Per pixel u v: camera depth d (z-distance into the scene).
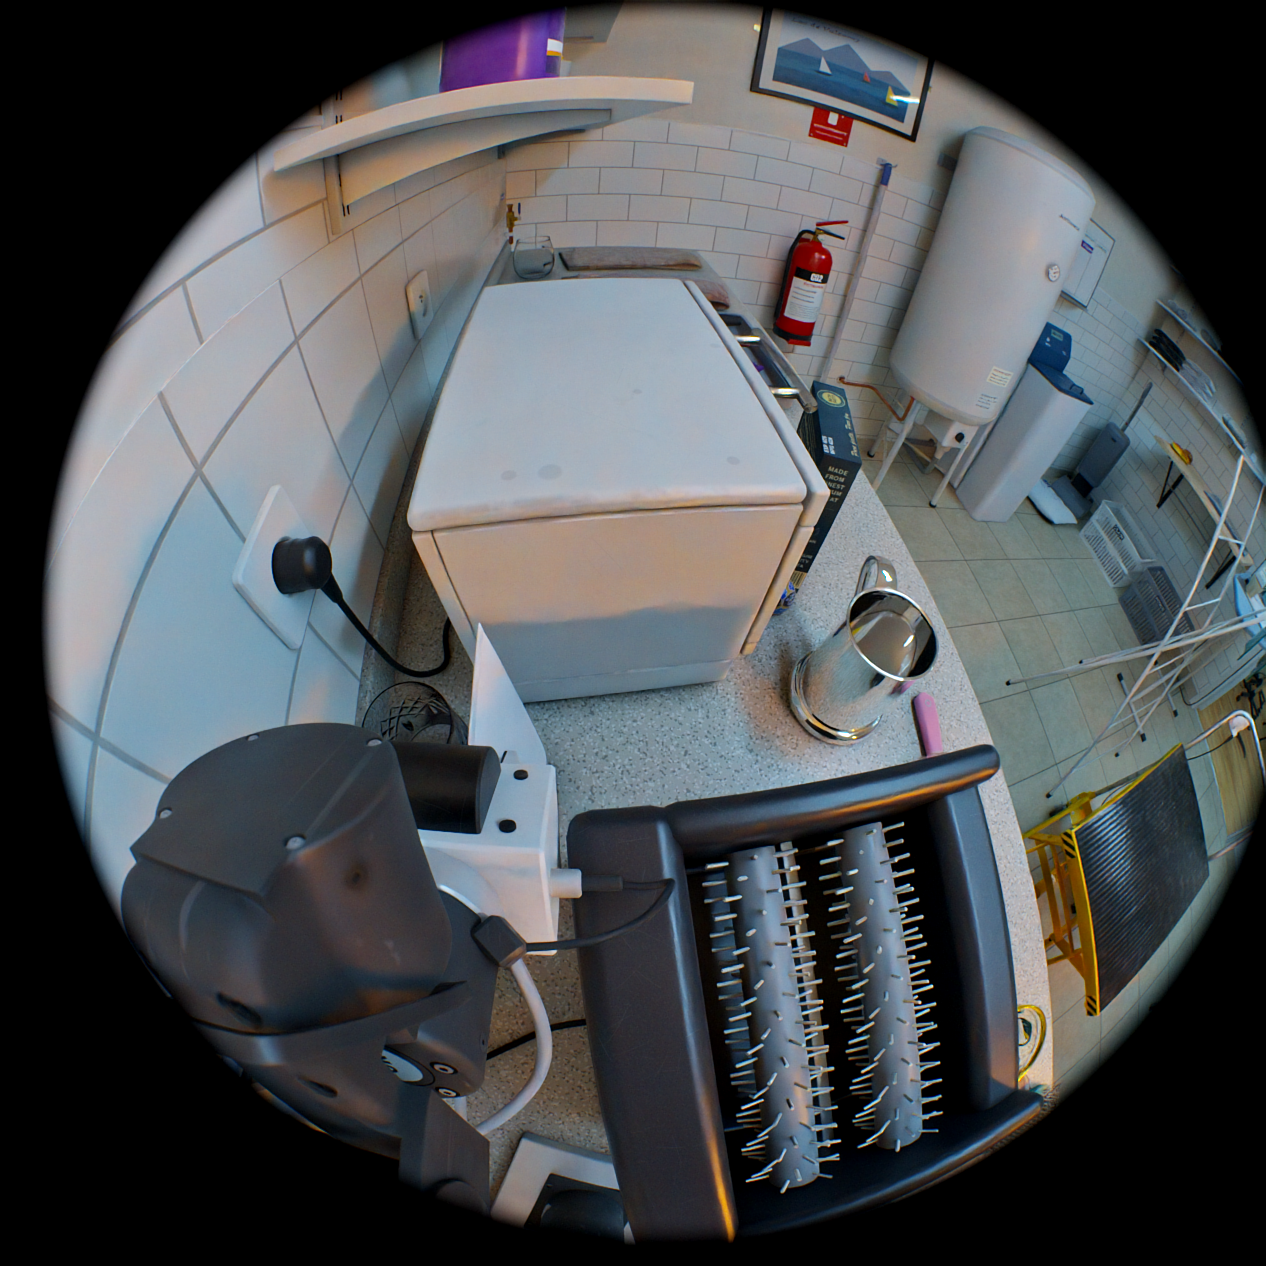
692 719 0.438
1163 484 1.722
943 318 1.235
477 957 0.106
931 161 0.944
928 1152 0.101
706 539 0.272
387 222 0.333
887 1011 0.169
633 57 0.655
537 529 0.240
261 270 0.168
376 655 0.388
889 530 0.607
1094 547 2.133
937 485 2.174
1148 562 1.787
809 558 0.477
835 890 0.226
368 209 0.285
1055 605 1.833
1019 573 1.909
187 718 0.147
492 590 0.275
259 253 0.158
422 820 0.138
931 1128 0.124
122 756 0.095
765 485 0.248
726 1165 0.104
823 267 1.257
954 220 0.977
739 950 0.186
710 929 0.316
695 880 0.336
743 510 0.256
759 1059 0.160
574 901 0.173
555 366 0.299
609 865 0.177
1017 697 1.532
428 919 0.077
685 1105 0.121
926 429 2.140
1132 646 1.773
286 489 0.254
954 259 1.065
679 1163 0.102
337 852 0.057
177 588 0.147
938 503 2.091
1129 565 2.027
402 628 0.456
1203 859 0.556
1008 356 1.197
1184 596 1.672
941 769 0.211
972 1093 0.130
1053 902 0.917
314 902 0.052
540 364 0.300
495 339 0.321
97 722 0.083
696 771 0.412
